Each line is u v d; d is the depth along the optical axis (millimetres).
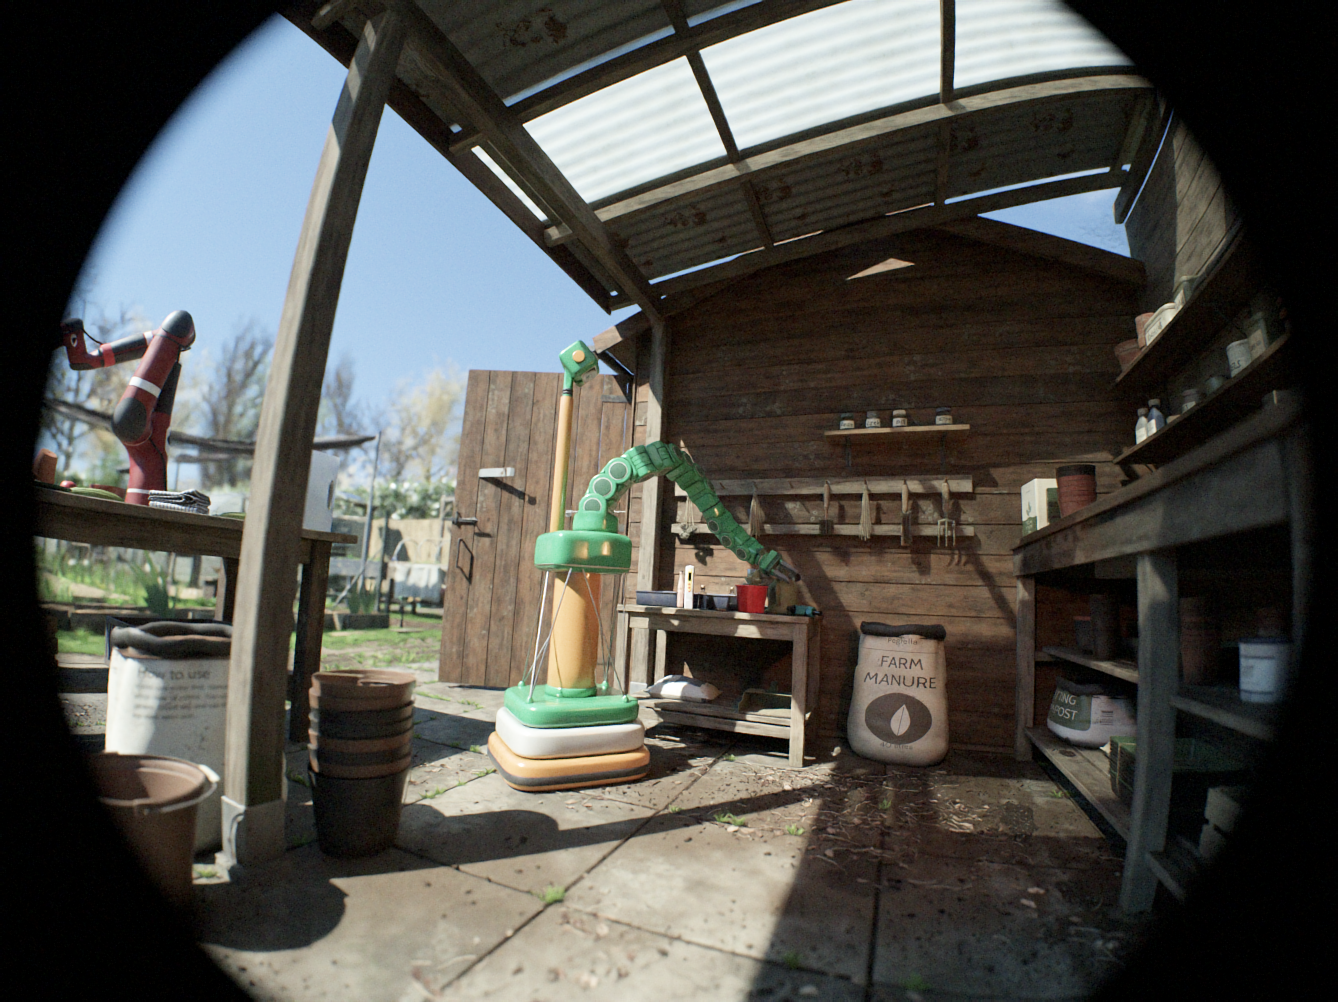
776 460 2785
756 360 2898
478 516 3282
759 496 2794
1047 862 1236
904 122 1925
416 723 2300
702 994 801
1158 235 1974
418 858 1172
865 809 1622
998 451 2422
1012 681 2272
